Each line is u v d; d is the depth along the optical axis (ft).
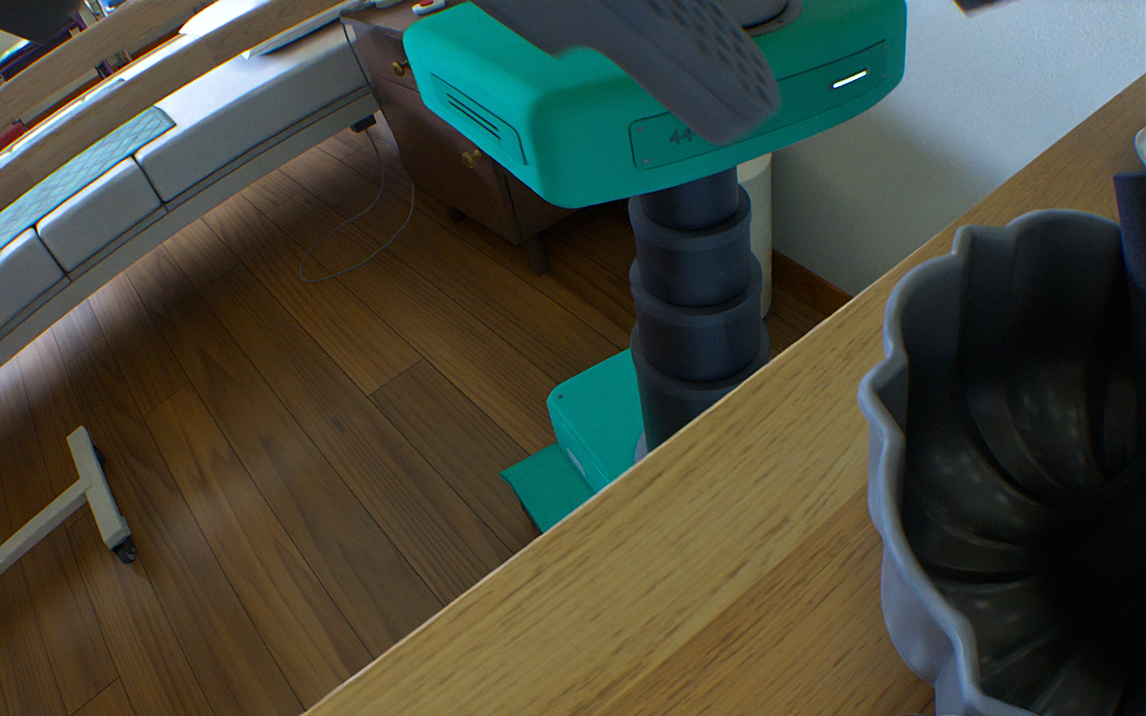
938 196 3.438
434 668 1.041
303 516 4.951
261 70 5.359
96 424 6.020
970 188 3.215
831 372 1.144
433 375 5.332
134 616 4.863
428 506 4.766
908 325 0.816
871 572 0.966
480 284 5.732
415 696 1.026
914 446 0.962
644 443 3.642
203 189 5.504
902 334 0.796
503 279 5.705
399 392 5.321
